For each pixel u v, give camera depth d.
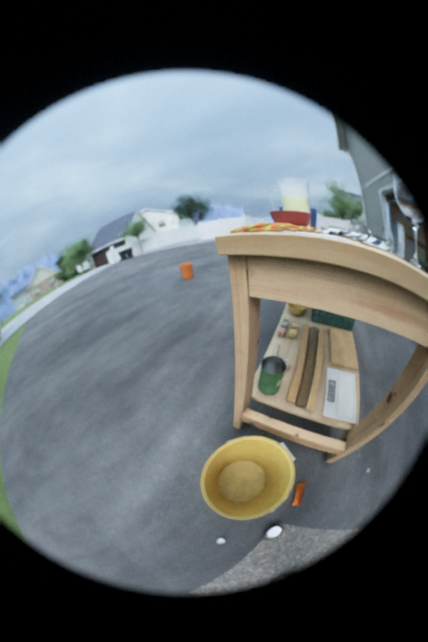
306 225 0.333
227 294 2.000
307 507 0.226
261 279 0.263
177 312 1.857
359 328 0.912
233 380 0.936
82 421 0.846
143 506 0.406
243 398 0.502
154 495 0.457
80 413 0.904
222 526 0.289
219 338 1.304
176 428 0.753
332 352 0.622
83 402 0.989
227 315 1.574
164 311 1.957
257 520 0.272
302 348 0.716
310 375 0.574
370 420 0.209
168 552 0.185
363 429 0.226
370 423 0.202
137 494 0.460
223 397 0.855
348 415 0.356
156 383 1.047
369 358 0.652
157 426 0.780
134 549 0.183
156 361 1.234
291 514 0.234
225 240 0.233
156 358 1.263
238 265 0.275
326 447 0.334
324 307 0.205
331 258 0.139
